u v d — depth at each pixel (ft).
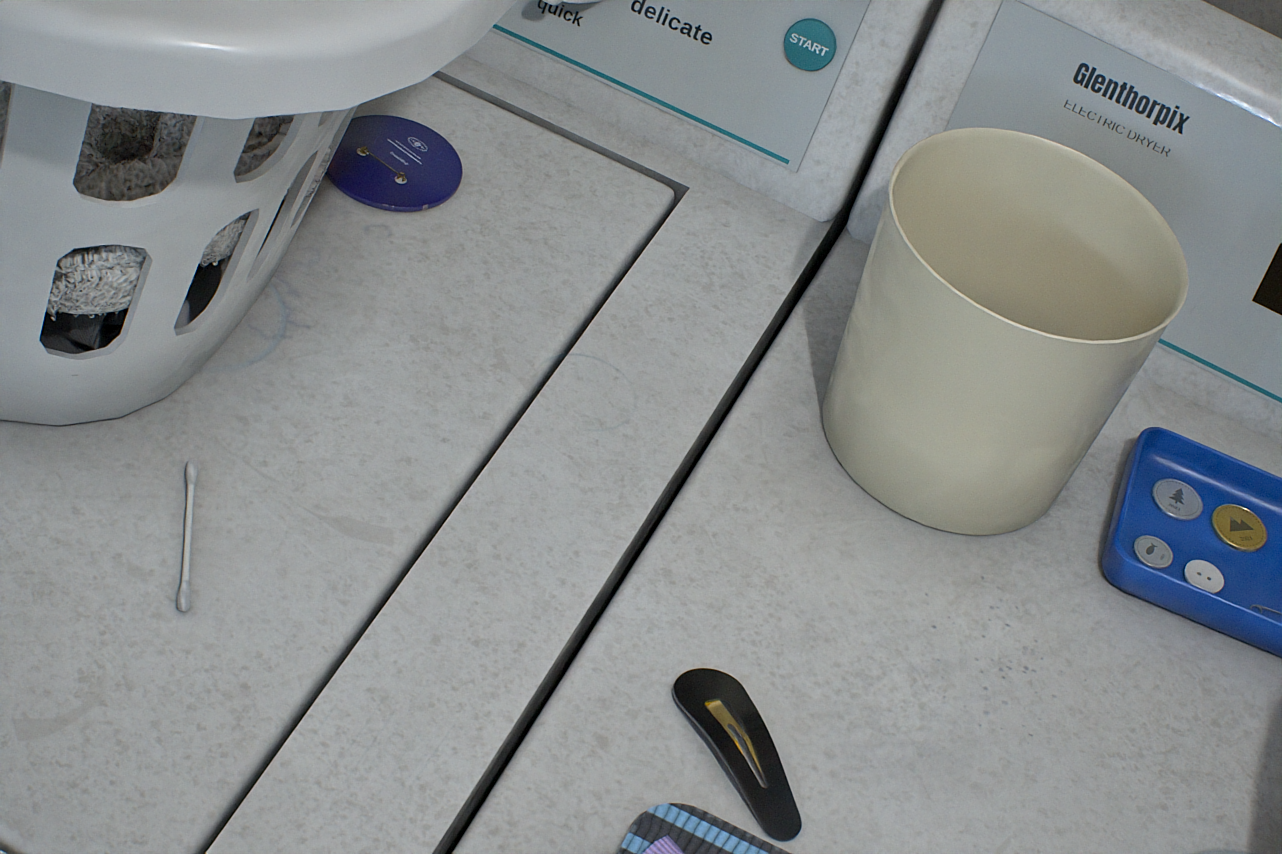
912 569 3.161
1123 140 3.468
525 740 2.808
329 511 2.971
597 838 2.726
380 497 3.009
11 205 2.605
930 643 3.075
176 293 2.804
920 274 2.992
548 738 2.811
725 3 3.569
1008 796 2.923
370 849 2.635
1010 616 3.145
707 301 3.439
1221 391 3.545
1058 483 3.218
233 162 2.636
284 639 2.810
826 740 2.916
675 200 3.639
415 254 3.348
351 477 3.021
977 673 3.058
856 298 3.199
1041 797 2.935
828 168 3.608
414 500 3.021
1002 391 3.021
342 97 2.398
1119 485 3.384
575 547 3.038
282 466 3.004
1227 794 3.014
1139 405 3.522
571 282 3.389
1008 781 2.941
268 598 2.848
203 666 2.750
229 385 3.079
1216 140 3.430
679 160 3.656
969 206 3.301
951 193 3.275
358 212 3.381
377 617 2.875
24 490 2.865
